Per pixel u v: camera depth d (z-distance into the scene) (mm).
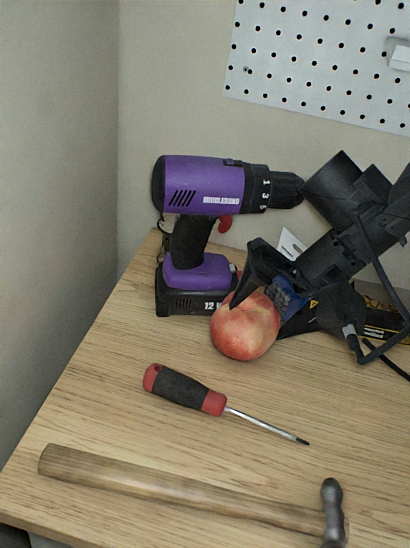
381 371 653
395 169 676
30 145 497
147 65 672
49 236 594
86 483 476
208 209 577
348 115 627
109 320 661
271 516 468
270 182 571
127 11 631
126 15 633
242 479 514
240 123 690
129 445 527
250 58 614
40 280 601
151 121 721
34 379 662
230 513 470
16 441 657
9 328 555
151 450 526
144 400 572
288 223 771
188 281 647
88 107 607
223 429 556
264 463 531
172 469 512
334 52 586
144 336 647
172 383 559
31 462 499
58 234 618
